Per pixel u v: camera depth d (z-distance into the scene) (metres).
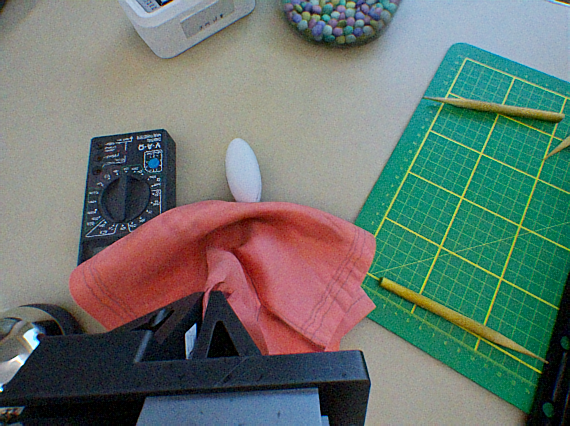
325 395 0.067
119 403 0.073
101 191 0.236
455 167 0.258
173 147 0.267
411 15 0.322
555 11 0.318
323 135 0.276
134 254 0.192
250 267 0.209
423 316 0.220
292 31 0.320
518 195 0.248
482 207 0.246
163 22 0.275
